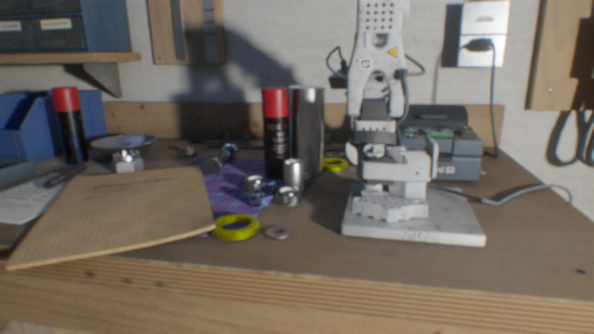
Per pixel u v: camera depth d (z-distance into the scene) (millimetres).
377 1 410
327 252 401
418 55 823
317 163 642
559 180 836
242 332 426
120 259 398
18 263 384
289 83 894
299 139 626
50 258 391
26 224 480
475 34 746
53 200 559
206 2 866
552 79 766
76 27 934
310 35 855
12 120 853
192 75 936
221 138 944
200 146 877
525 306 325
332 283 356
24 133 734
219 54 894
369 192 478
